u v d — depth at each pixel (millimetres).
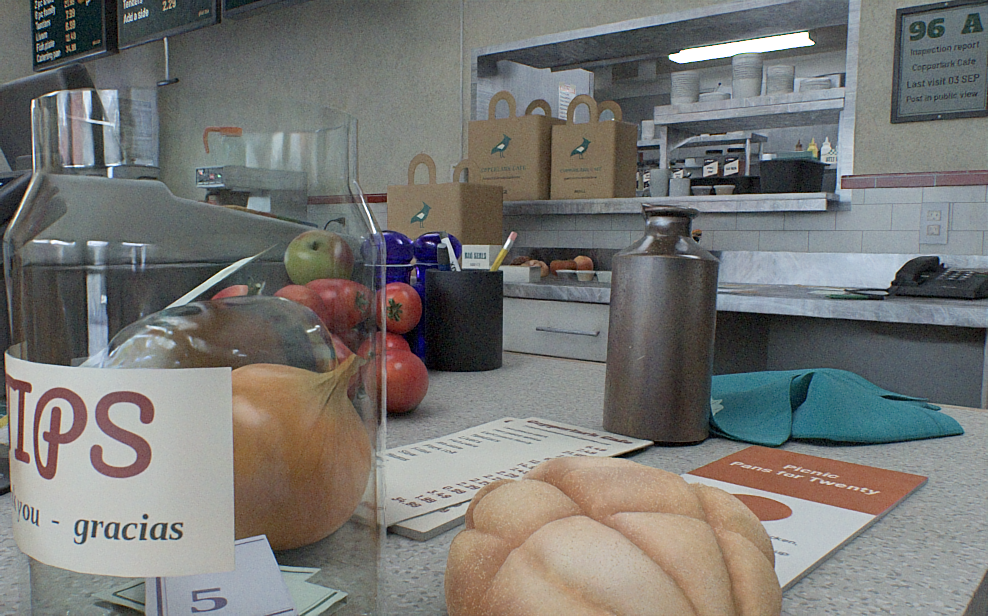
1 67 4799
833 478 446
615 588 228
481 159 3152
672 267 514
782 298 1915
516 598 234
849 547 354
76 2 4200
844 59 7169
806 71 7379
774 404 563
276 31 4035
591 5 2904
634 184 2949
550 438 520
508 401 664
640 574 229
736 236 2624
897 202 2318
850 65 2371
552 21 3012
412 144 3503
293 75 3975
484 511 264
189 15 3598
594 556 232
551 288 2329
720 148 7934
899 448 524
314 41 3860
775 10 2562
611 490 255
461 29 3275
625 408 529
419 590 307
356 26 3673
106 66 5124
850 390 554
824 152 5156
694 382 521
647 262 519
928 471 472
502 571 241
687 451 512
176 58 4616
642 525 242
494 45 3186
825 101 2427
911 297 1966
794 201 2373
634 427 525
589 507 254
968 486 444
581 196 2915
